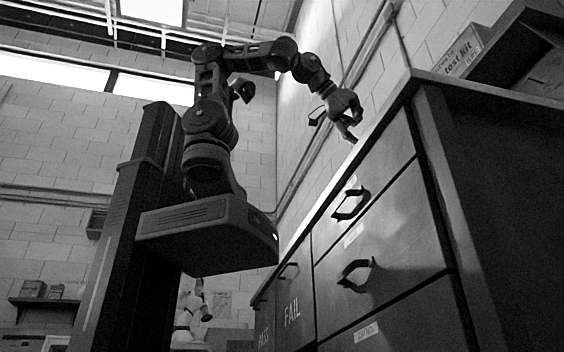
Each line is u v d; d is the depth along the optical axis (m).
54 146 4.692
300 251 1.373
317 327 1.098
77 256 4.046
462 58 1.442
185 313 3.008
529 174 0.768
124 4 3.965
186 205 0.913
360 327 0.843
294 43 1.045
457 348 0.546
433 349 0.596
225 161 0.866
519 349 0.483
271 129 5.878
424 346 0.618
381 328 0.756
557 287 0.618
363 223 0.906
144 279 0.918
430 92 0.755
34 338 3.504
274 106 6.183
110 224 0.942
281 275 1.587
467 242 0.575
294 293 1.369
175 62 6.119
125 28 5.344
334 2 3.858
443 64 1.546
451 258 0.608
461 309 0.559
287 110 5.345
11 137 4.600
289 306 1.406
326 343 1.016
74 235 4.160
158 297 0.950
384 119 0.856
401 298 0.728
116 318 0.813
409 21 2.262
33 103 4.954
